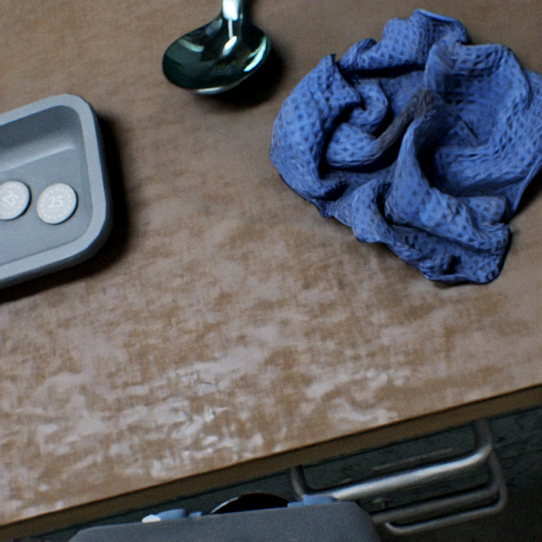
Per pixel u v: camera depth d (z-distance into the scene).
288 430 0.402
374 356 0.402
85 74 0.507
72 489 0.422
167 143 0.474
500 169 0.397
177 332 0.434
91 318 0.451
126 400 0.430
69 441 0.431
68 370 0.445
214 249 0.444
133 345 0.439
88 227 0.466
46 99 0.476
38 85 0.514
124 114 0.489
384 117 0.425
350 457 0.573
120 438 0.424
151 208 0.463
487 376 0.384
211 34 0.479
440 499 0.636
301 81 0.421
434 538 1.200
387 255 0.417
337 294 0.417
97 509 0.438
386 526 0.800
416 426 0.407
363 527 0.081
